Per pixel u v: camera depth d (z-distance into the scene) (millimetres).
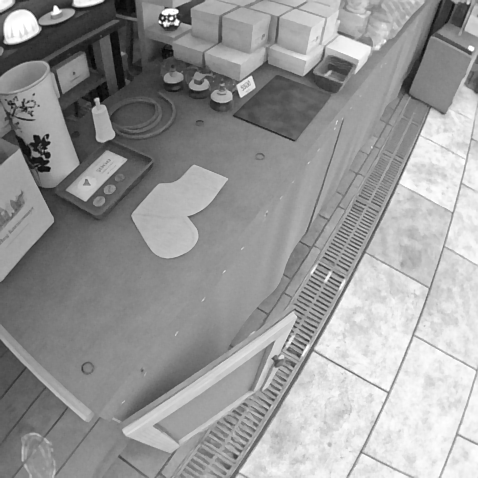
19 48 825
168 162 897
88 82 1157
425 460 1309
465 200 2151
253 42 1082
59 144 764
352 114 1362
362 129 1823
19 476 1161
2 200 611
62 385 608
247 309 1461
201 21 1100
